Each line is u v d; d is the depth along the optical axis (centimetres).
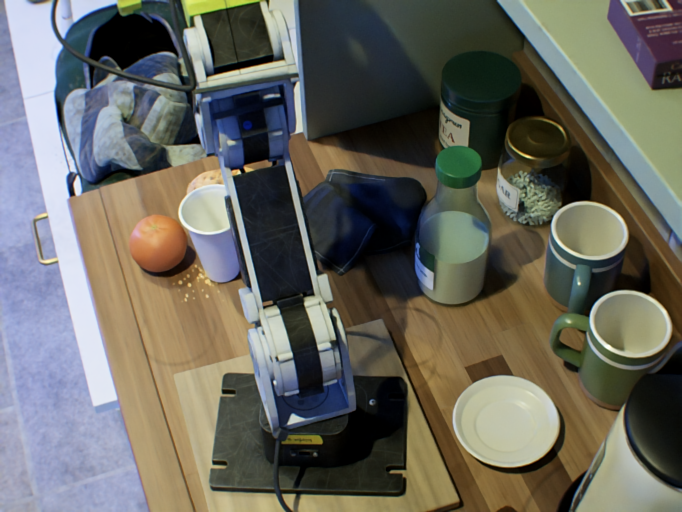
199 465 99.8
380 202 122.1
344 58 123.2
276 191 90.1
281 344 88.6
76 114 162.4
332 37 120.3
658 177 52.5
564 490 99.4
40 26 215.8
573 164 124.6
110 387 157.2
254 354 90.2
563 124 124.1
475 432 102.9
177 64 171.7
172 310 113.6
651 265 112.9
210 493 97.8
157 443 102.9
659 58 55.4
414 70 128.6
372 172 127.0
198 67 81.3
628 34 58.1
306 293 96.4
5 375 217.5
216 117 85.7
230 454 99.5
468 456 102.0
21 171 257.2
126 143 147.8
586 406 105.5
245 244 89.9
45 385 216.0
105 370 159.2
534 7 61.5
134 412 105.2
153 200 124.2
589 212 111.6
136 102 157.0
